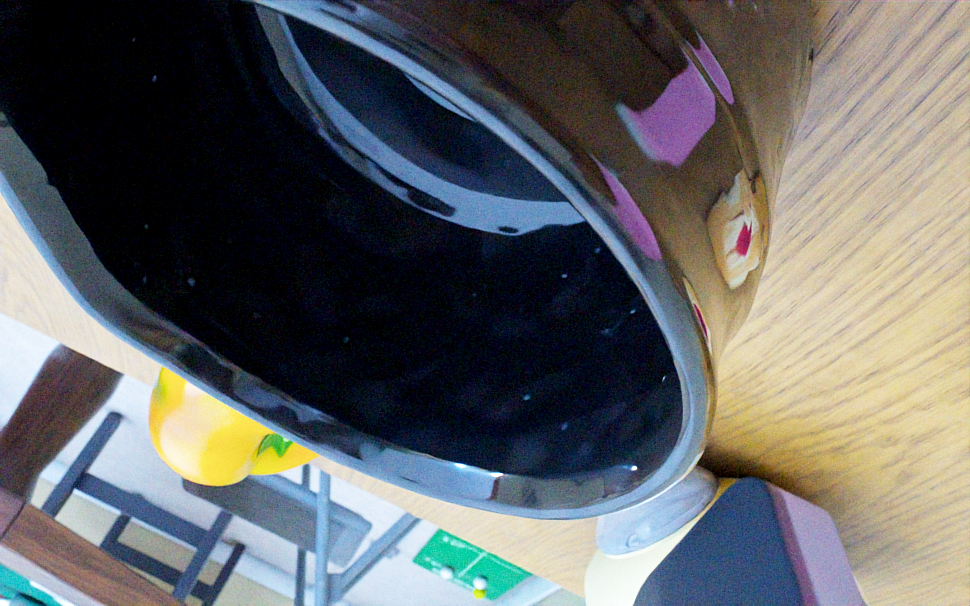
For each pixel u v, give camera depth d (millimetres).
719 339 113
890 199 178
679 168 101
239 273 184
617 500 141
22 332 2851
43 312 414
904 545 283
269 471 299
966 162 164
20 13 114
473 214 204
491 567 2917
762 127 117
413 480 175
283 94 192
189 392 253
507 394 179
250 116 189
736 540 75
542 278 194
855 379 227
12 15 112
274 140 194
